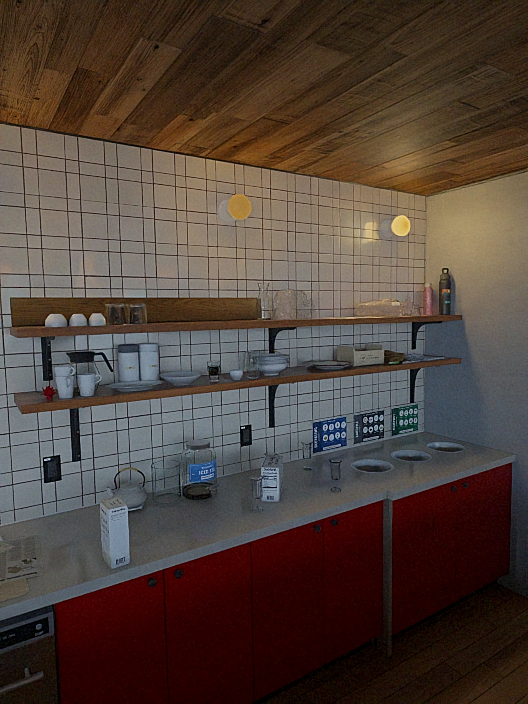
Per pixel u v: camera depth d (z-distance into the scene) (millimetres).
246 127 2048
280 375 2469
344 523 2245
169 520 2055
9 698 1500
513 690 2199
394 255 3198
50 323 1853
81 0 1197
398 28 1337
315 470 2663
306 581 2142
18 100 1747
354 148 2328
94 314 1955
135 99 1760
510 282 2864
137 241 2270
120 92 1702
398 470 2640
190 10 1246
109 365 2084
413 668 2344
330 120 1989
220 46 1409
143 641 1743
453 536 2648
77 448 2177
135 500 2132
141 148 2251
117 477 2287
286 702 2153
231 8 1237
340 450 3031
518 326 2839
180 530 1959
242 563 1953
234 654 1959
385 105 1846
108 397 1945
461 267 3137
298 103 1820
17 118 1908
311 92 1729
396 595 2423
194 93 1711
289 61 1508
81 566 1693
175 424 2430
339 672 2326
